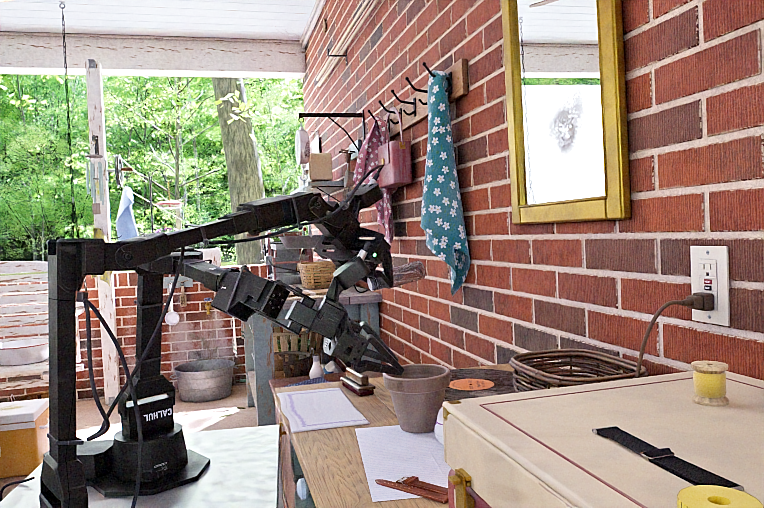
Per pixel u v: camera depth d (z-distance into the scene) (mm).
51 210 34900
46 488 750
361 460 920
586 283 1228
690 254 950
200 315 4481
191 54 4435
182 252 848
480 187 1703
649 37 1013
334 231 973
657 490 394
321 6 3807
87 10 3824
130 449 1103
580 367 1159
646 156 1037
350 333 849
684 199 956
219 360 4461
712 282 904
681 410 557
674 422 525
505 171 1545
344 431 1059
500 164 1570
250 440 1335
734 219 865
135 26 4152
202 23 4163
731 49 853
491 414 573
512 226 1522
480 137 1678
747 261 847
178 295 4439
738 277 863
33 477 1134
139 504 1029
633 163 1069
